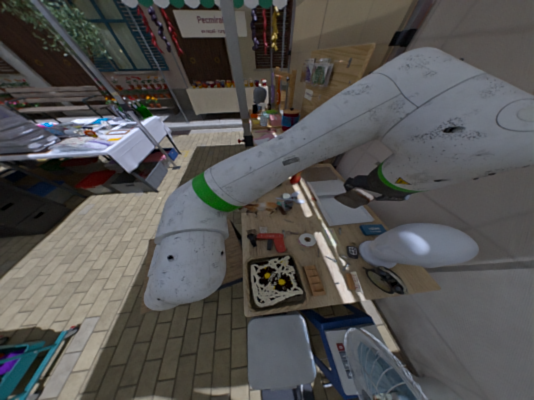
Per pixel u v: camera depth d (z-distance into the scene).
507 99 0.125
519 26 0.318
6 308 1.002
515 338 0.390
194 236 0.224
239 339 0.878
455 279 0.496
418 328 0.656
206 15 2.195
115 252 1.287
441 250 0.326
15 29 2.966
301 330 0.632
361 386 0.352
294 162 0.224
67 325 0.934
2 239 1.395
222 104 3.411
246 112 0.692
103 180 1.747
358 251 0.577
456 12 0.403
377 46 0.644
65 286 1.099
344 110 0.180
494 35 0.350
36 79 3.591
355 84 0.183
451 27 0.416
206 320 0.943
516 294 0.377
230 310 0.979
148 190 1.848
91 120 1.902
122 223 1.521
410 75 0.156
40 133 1.286
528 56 0.314
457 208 0.464
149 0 2.016
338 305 0.992
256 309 0.429
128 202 1.741
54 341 0.881
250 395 0.731
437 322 0.574
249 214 0.721
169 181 2.032
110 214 1.606
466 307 0.480
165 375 0.780
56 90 3.074
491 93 0.129
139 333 0.902
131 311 0.985
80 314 0.974
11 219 1.247
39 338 0.891
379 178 0.266
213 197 0.249
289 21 3.213
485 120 0.130
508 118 0.123
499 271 0.399
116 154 1.342
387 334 0.886
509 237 0.375
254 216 0.711
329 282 0.499
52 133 1.473
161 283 0.177
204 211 0.257
